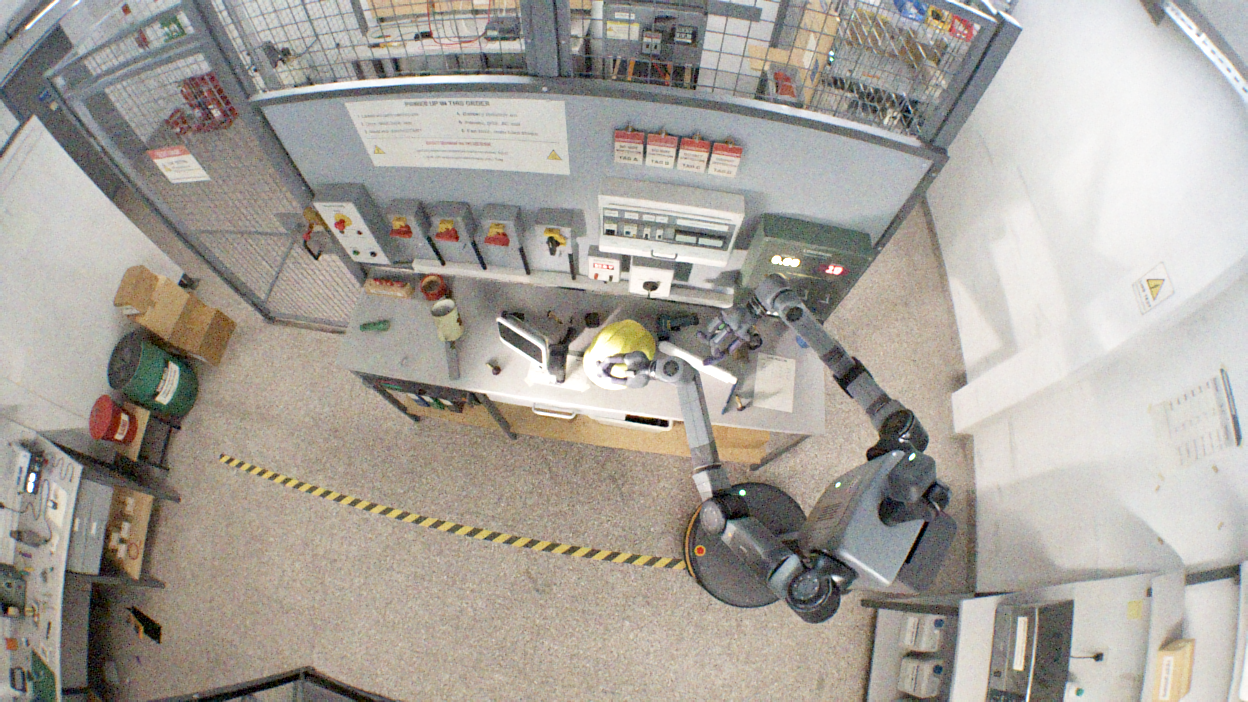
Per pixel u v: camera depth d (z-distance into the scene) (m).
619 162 1.227
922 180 1.066
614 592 2.168
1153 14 0.842
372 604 2.067
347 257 1.874
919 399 2.616
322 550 2.161
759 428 1.662
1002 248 2.302
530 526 2.293
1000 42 0.677
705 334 1.321
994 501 2.106
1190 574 0.731
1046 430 1.804
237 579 2.026
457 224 1.443
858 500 0.942
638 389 1.704
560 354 1.573
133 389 1.933
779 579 0.969
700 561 2.002
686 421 1.373
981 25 0.671
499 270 1.767
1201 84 0.733
